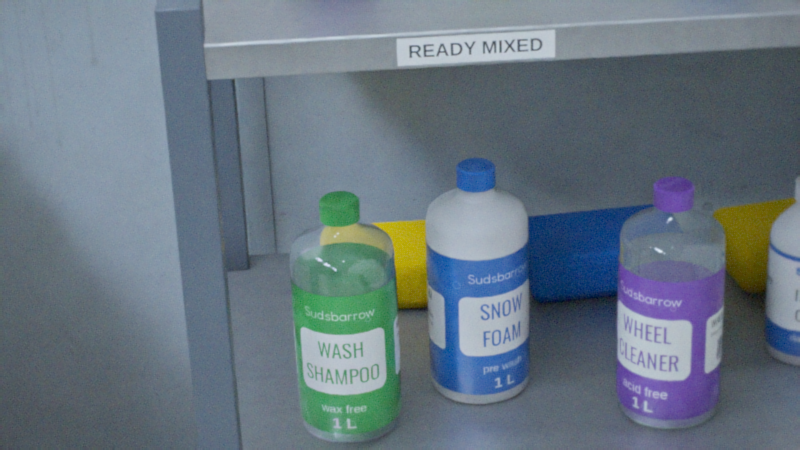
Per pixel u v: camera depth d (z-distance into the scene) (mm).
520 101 2015
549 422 1691
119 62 1970
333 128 2017
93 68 1971
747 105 2031
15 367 2126
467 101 2011
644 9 1472
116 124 2001
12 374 2130
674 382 1648
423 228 1913
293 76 1987
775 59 2009
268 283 1938
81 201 2039
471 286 1664
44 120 1994
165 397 2155
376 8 1496
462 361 1701
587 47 1461
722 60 2006
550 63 1997
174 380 2145
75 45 1959
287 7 1506
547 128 2030
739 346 1794
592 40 1458
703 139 2047
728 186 2074
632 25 1455
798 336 1741
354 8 1498
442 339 1704
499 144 2036
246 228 1966
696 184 2070
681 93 2021
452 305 1679
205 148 1480
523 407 1714
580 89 2012
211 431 1597
